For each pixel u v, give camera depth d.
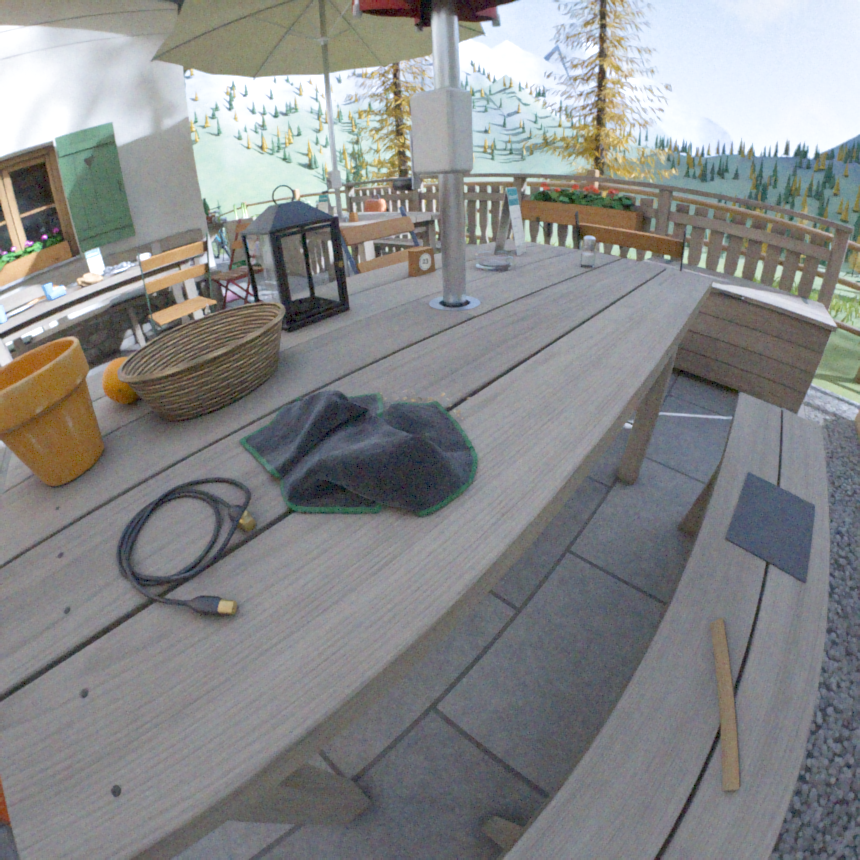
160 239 2.734
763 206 1.562
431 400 0.412
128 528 0.263
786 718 0.296
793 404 1.507
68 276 2.243
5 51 1.058
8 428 0.235
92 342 2.622
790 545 0.515
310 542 0.262
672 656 0.412
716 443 1.449
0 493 1.300
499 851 0.468
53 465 0.289
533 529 0.283
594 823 0.262
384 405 0.408
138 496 0.299
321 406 0.324
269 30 1.902
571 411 0.384
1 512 0.268
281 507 0.290
